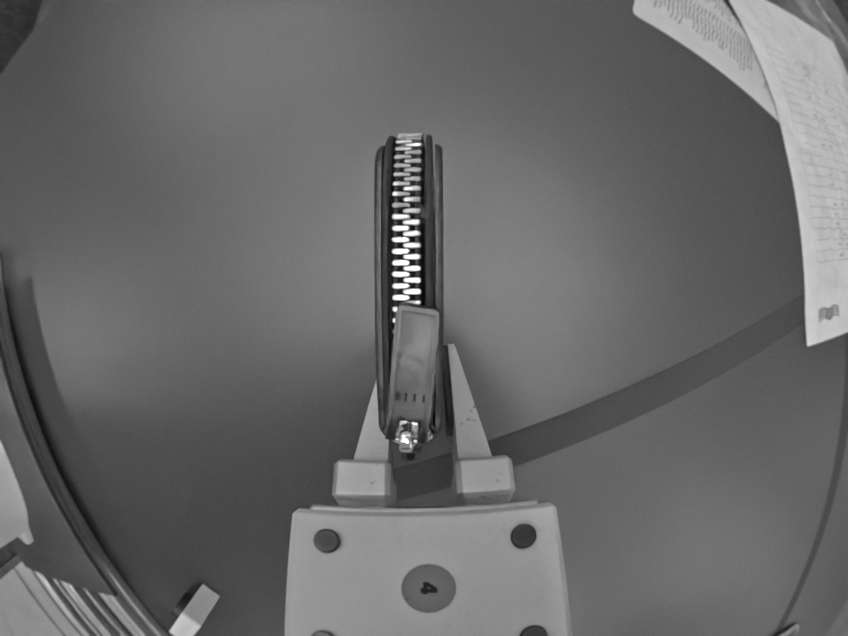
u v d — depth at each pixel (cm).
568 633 6.4
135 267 20.1
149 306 20.3
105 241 19.9
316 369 20.4
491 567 7.7
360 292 19.8
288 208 19.4
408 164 8.2
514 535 8.1
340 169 19.0
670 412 20.1
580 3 17.1
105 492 22.6
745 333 19.2
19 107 18.5
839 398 19.5
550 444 20.5
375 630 6.7
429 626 6.8
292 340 20.2
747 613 22.8
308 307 20.0
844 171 16.9
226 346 20.4
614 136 18.3
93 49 17.9
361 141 18.8
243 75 18.4
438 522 8.5
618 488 20.8
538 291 19.5
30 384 21.9
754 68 16.6
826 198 17.5
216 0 17.6
